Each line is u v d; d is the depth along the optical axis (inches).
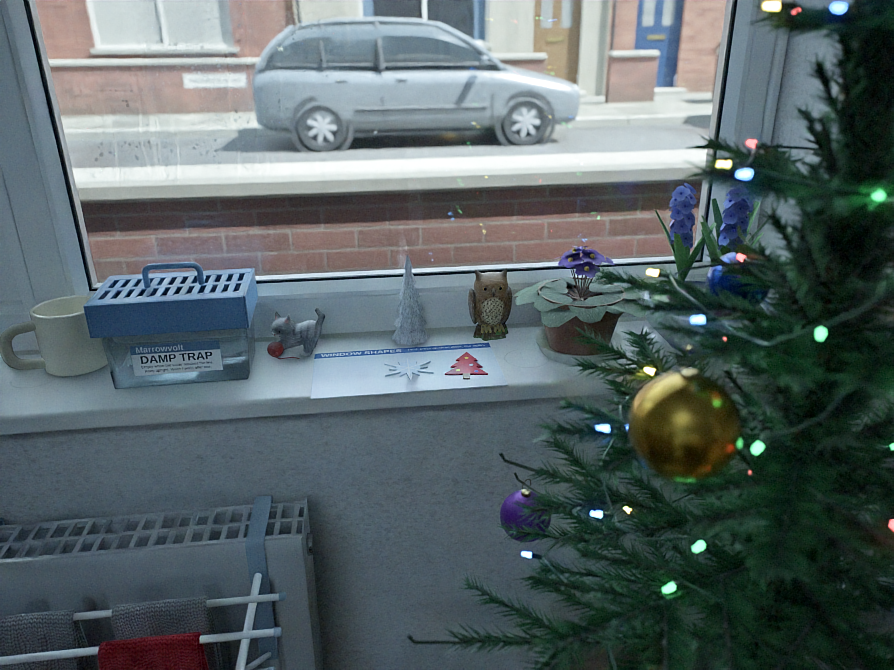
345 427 32.47
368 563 35.49
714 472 14.95
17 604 28.96
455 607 37.16
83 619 27.20
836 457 19.04
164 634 27.91
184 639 25.81
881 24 14.27
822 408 18.56
